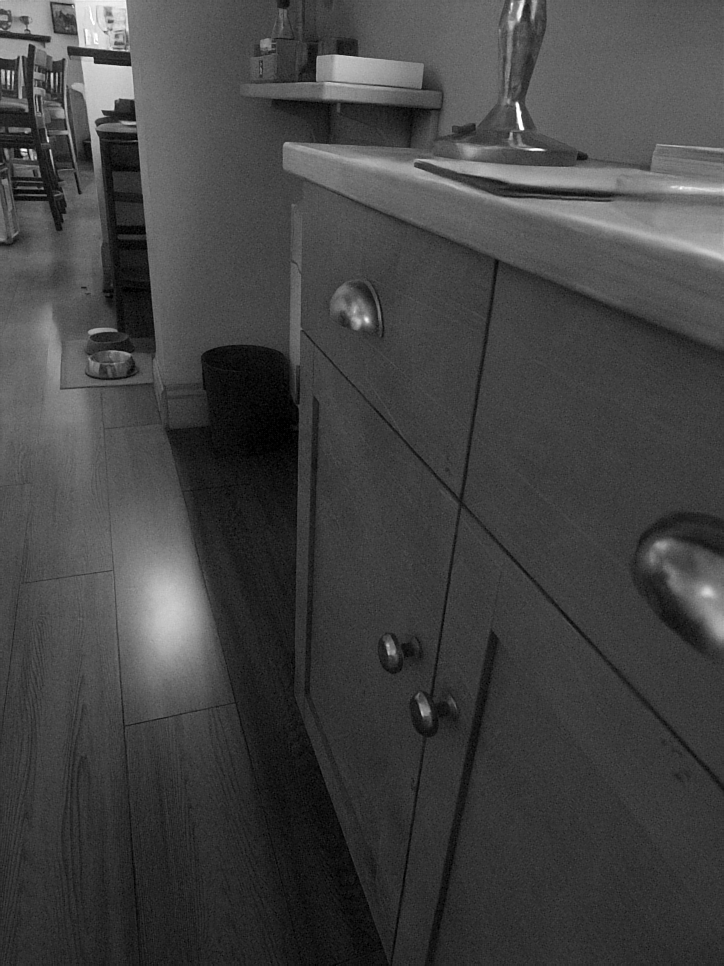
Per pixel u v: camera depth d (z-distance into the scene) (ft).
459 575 1.597
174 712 3.823
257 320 6.876
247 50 5.753
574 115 2.895
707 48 2.249
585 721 1.195
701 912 1.018
